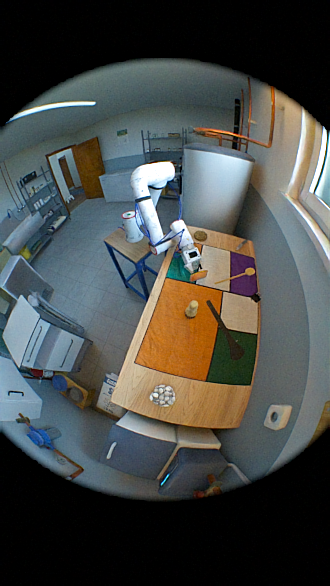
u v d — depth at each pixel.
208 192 0.817
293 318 0.333
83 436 0.402
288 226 0.428
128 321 1.508
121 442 0.269
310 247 0.282
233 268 0.765
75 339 1.042
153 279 1.809
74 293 1.738
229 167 0.610
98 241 2.331
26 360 0.501
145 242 1.031
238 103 0.523
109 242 1.063
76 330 1.273
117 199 3.123
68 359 0.951
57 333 0.836
